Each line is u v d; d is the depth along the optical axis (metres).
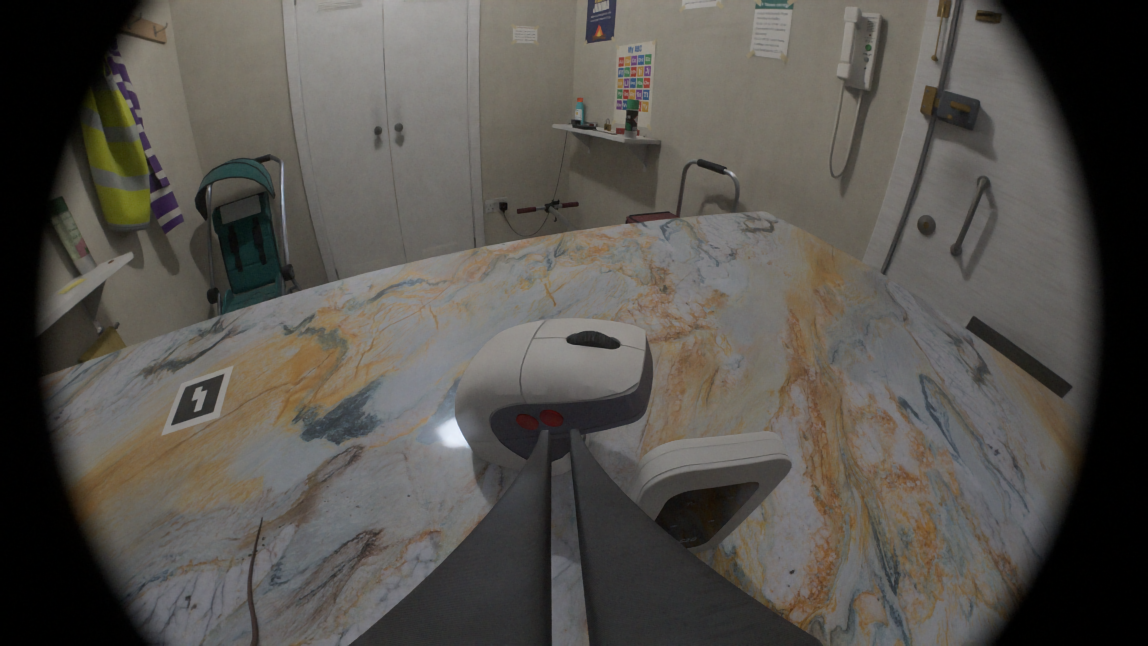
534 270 0.421
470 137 1.771
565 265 0.435
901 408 0.240
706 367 0.291
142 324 0.651
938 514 0.147
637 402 0.156
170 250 0.844
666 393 0.266
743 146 1.041
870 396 0.256
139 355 0.235
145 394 0.194
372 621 0.117
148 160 0.603
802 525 0.167
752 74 0.892
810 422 0.237
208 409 0.202
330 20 1.056
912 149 0.539
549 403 0.161
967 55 0.336
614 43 1.418
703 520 0.129
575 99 1.882
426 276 0.403
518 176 2.053
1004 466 0.161
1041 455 0.156
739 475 0.106
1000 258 0.415
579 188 2.133
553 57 1.703
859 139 0.671
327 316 0.328
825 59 0.657
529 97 1.794
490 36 1.484
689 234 0.552
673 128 1.305
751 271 0.455
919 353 0.310
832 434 0.224
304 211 1.520
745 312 0.367
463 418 0.187
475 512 0.180
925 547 0.131
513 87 1.718
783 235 0.606
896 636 0.094
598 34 1.491
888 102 0.556
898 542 0.140
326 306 0.344
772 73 0.827
